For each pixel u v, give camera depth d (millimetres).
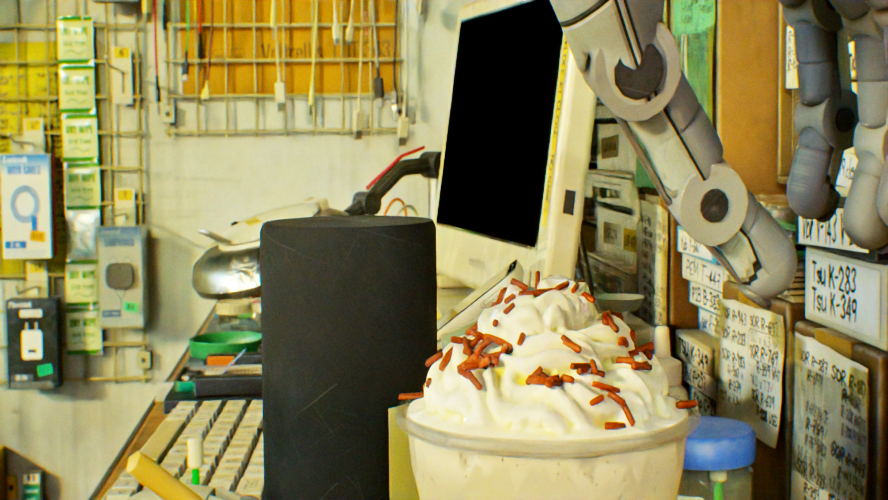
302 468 510
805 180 375
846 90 373
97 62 1945
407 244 511
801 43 375
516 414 371
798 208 378
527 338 383
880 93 353
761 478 716
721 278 801
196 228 1992
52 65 1955
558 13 318
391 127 1995
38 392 1982
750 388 728
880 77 352
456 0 2012
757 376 713
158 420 1032
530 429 369
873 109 355
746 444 639
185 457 830
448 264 1089
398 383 511
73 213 1951
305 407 508
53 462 1991
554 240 867
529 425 369
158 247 1988
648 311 956
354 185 2013
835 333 616
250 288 1034
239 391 1043
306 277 504
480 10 1081
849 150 614
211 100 1983
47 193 1884
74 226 1950
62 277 1976
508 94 978
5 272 1965
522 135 935
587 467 364
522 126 937
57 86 1957
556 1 315
